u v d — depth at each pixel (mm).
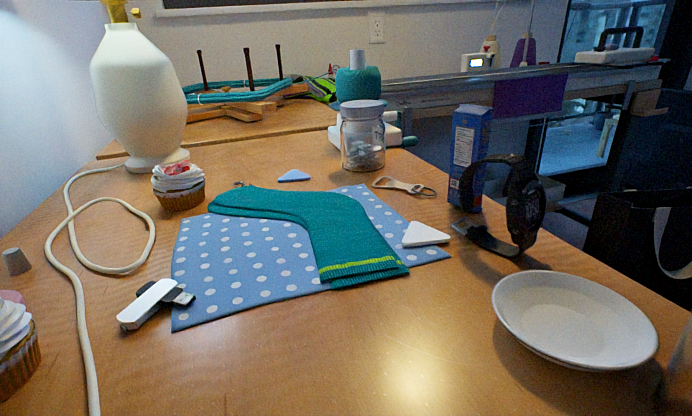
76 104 744
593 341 226
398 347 238
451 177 404
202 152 699
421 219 397
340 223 389
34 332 235
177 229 411
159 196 448
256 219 420
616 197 1163
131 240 394
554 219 1906
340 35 1358
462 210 344
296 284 303
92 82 546
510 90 1040
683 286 1161
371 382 215
